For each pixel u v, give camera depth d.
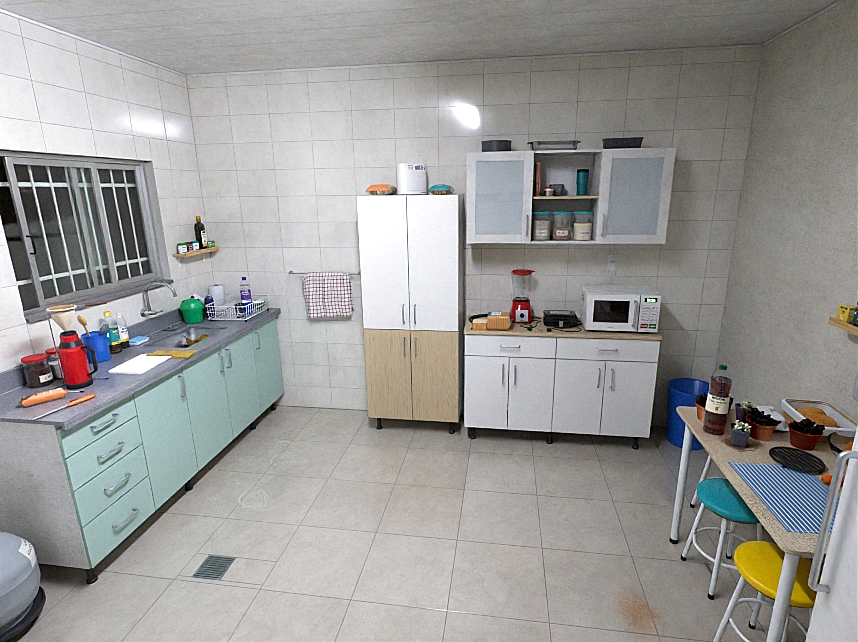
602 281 3.448
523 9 2.356
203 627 2.062
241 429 3.461
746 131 3.119
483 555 2.445
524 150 3.349
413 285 3.333
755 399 2.971
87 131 2.743
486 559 2.419
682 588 2.228
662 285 3.449
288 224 3.746
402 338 3.449
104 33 2.623
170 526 2.690
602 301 3.449
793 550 1.436
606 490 2.956
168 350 2.903
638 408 3.263
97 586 2.285
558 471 3.161
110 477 2.307
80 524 2.157
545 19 2.500
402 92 3.368
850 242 2.187
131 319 3.102
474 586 2.255
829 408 2.220
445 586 2.257
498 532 2.607
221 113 3.596
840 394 2.227
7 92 2.300
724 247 3.322
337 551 2.486
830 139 2.341
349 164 3.554
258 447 3.509
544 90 3.232
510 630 2.028
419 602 2.172
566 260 3.503
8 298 2.329
